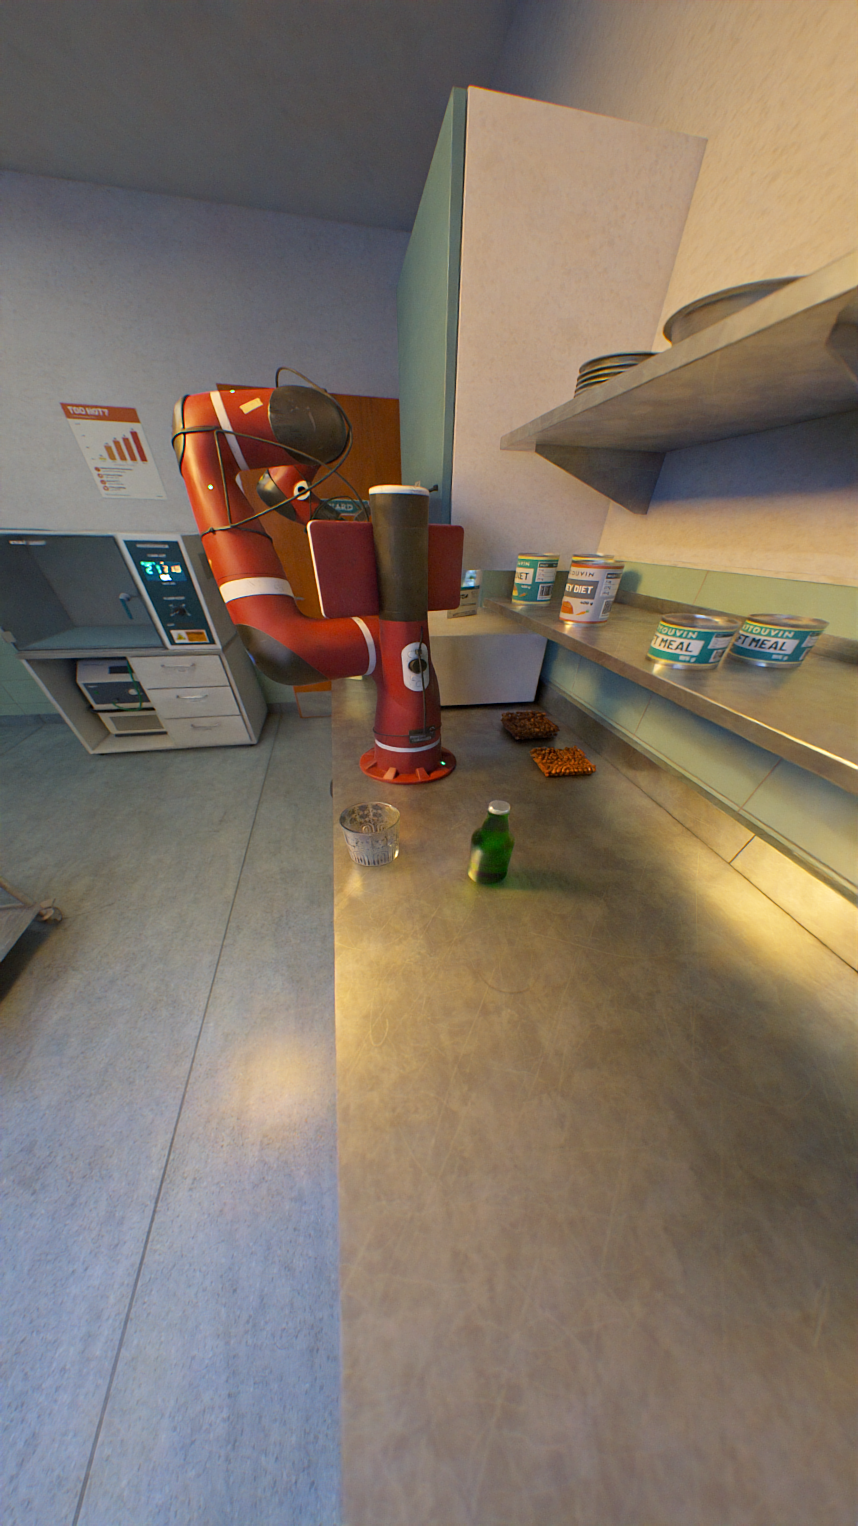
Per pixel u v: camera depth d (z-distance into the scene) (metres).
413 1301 0.285
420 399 0.866
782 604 0.561
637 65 0.666
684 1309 0.285
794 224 0.489
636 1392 0.257
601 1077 0.405
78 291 1.638
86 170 1.429
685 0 0.578
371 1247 0.306
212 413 0.566
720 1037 0.440
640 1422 0.248
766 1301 0.289
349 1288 0.290
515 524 0.867
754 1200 0.333
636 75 0.670
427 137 1.277
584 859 0.676
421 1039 0.432
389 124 1.239
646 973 0.503
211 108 1.205
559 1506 0.226
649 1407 0.253
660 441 0.629
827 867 0.551
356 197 1.516
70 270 1.601
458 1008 0.461
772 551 0.564
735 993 0.483
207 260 1.643
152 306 1.697
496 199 0.575
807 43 0.455
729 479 0.610
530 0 0.903
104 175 1.448
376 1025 0.443
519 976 0.496
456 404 0.718
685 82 0.593
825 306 0.254
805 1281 0.297
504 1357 0.267
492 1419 0.248
